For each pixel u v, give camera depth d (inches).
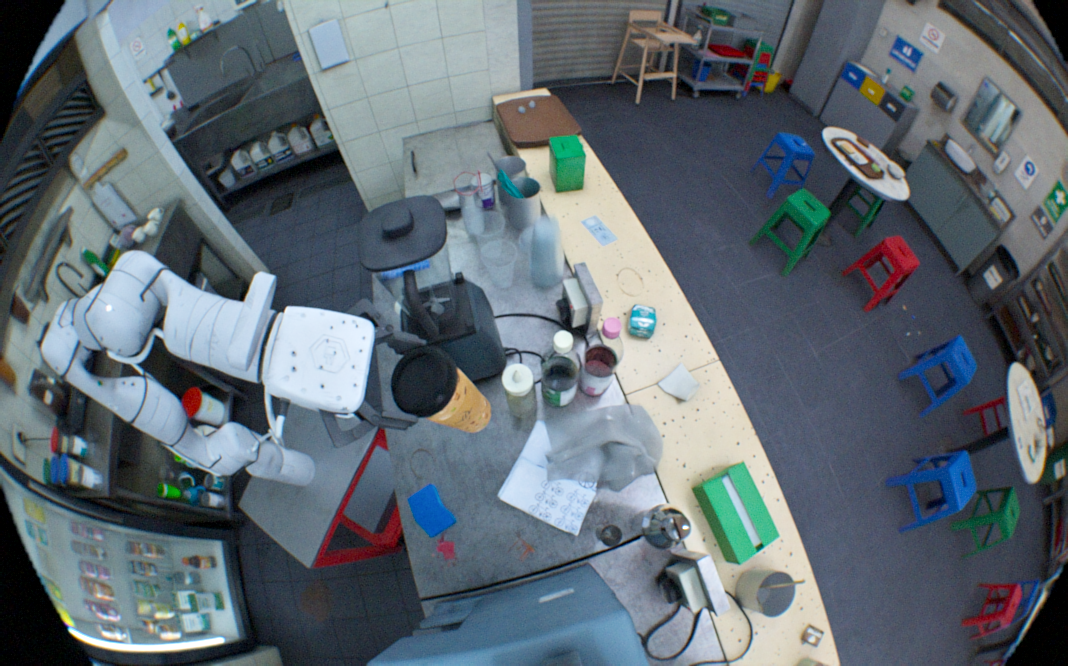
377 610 46.25
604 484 28.93
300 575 47.62
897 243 68.90
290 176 106.02
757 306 78.85
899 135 104.02
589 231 44.68
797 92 139.69
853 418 63.62
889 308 79.16
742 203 97.71
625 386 34.38
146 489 40.99
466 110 64.84
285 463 27.26
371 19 43.58
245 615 37.00
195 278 62.86
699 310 78.11
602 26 114.13
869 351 72.21
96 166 32.26
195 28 58.61
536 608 16.41
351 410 12.20
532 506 27.37
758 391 68.00
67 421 21.28
